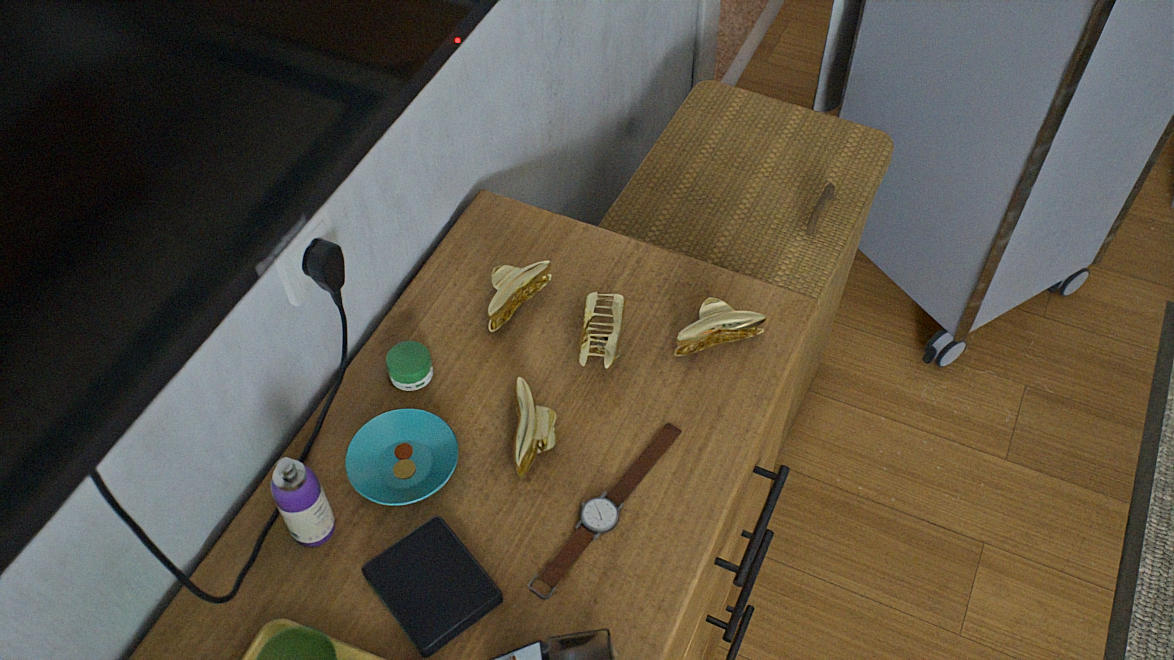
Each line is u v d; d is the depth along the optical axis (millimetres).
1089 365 2157
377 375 1184
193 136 622
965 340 2123
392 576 1016
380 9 758
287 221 739
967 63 1748
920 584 1873
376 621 1007
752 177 1650
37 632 889
